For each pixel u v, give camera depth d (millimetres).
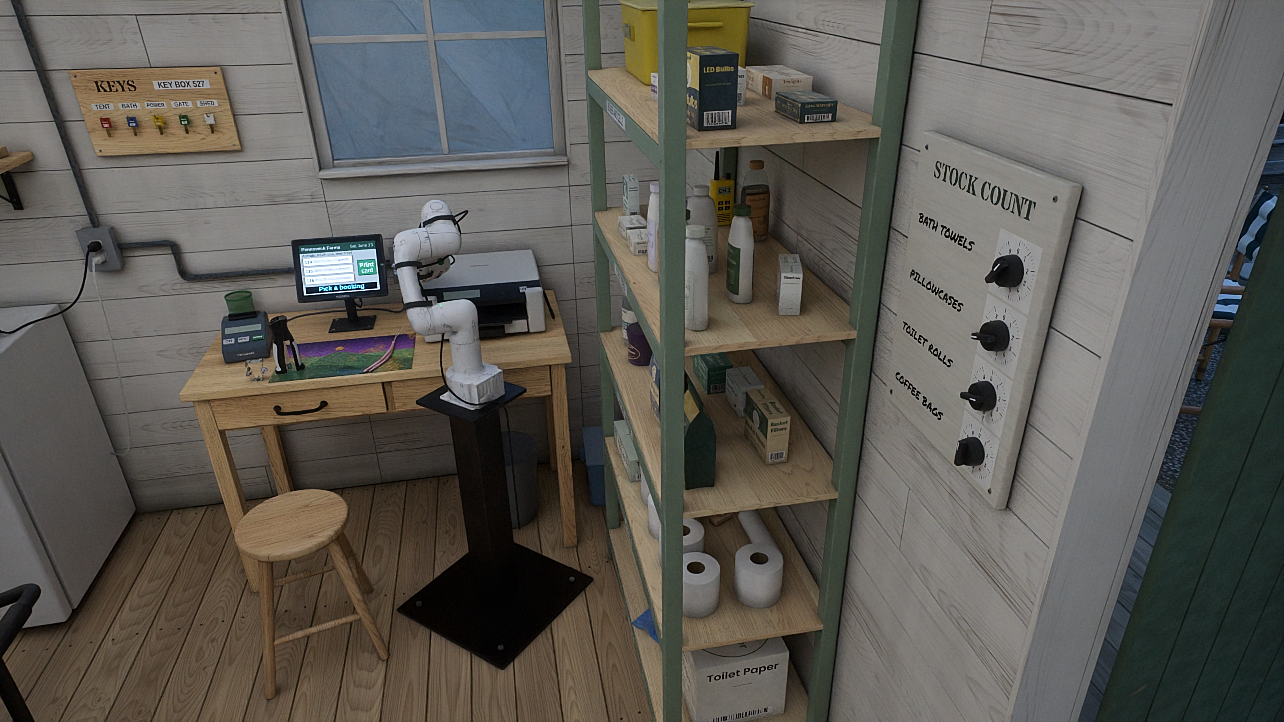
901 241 1365
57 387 2564
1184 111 804
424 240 2083
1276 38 787
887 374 1466
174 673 2354
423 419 3080
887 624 1579
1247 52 788
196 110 2449
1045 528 1073
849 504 1660
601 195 2170
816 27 1615
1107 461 1000
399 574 2701
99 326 2700
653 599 1884
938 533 1347
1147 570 1095
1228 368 945
